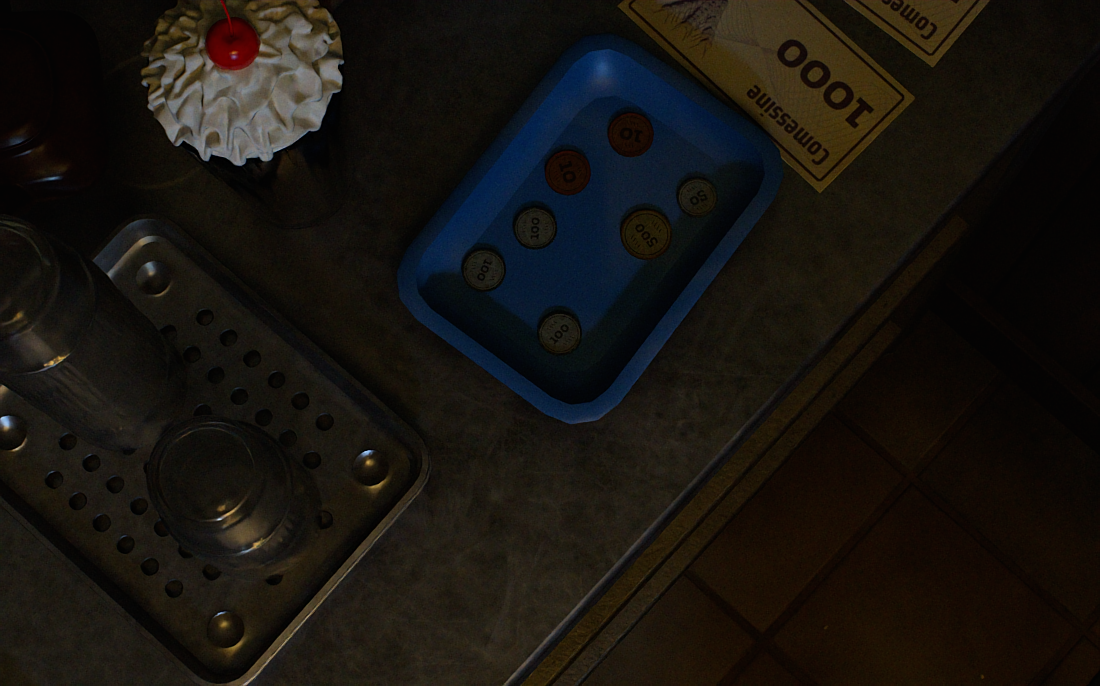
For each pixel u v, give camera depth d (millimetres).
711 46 1044
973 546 1782
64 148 987
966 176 1025
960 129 1031
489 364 992
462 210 1012
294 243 1029
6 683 985
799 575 1781
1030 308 1667
